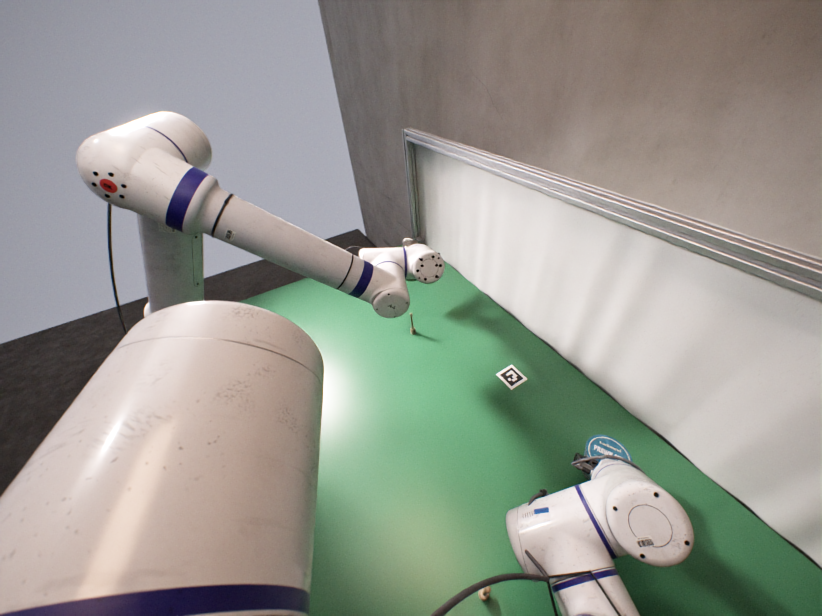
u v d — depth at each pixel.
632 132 0.855
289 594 0.123
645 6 0.733
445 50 1.358
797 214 0.650
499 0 1.048
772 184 0.664
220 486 0.122
